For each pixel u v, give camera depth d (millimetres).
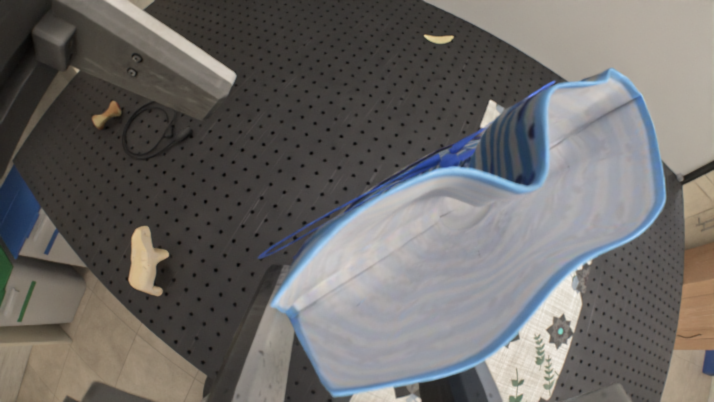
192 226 398
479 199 65
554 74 615
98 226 371
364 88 516
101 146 417
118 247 367
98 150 414
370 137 482
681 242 510
